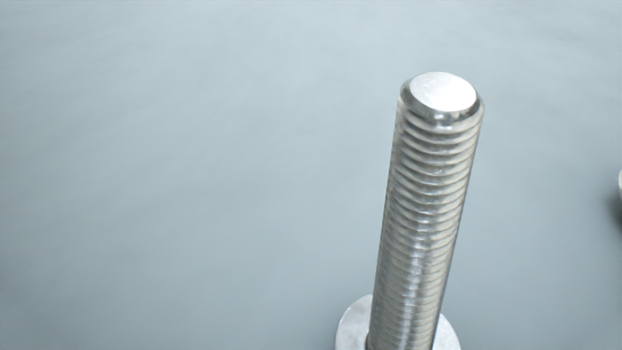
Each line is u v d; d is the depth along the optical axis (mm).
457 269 86
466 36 150
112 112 116
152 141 109
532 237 92
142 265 84
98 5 158
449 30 153
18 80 125
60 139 108
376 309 63
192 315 78
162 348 74
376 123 116
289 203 96
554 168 107
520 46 147
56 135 109
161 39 143
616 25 160
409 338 61
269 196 98
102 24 148
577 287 84
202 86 126
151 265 85
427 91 50
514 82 132
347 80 130
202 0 163
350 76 131
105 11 155
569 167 107
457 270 86
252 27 150
